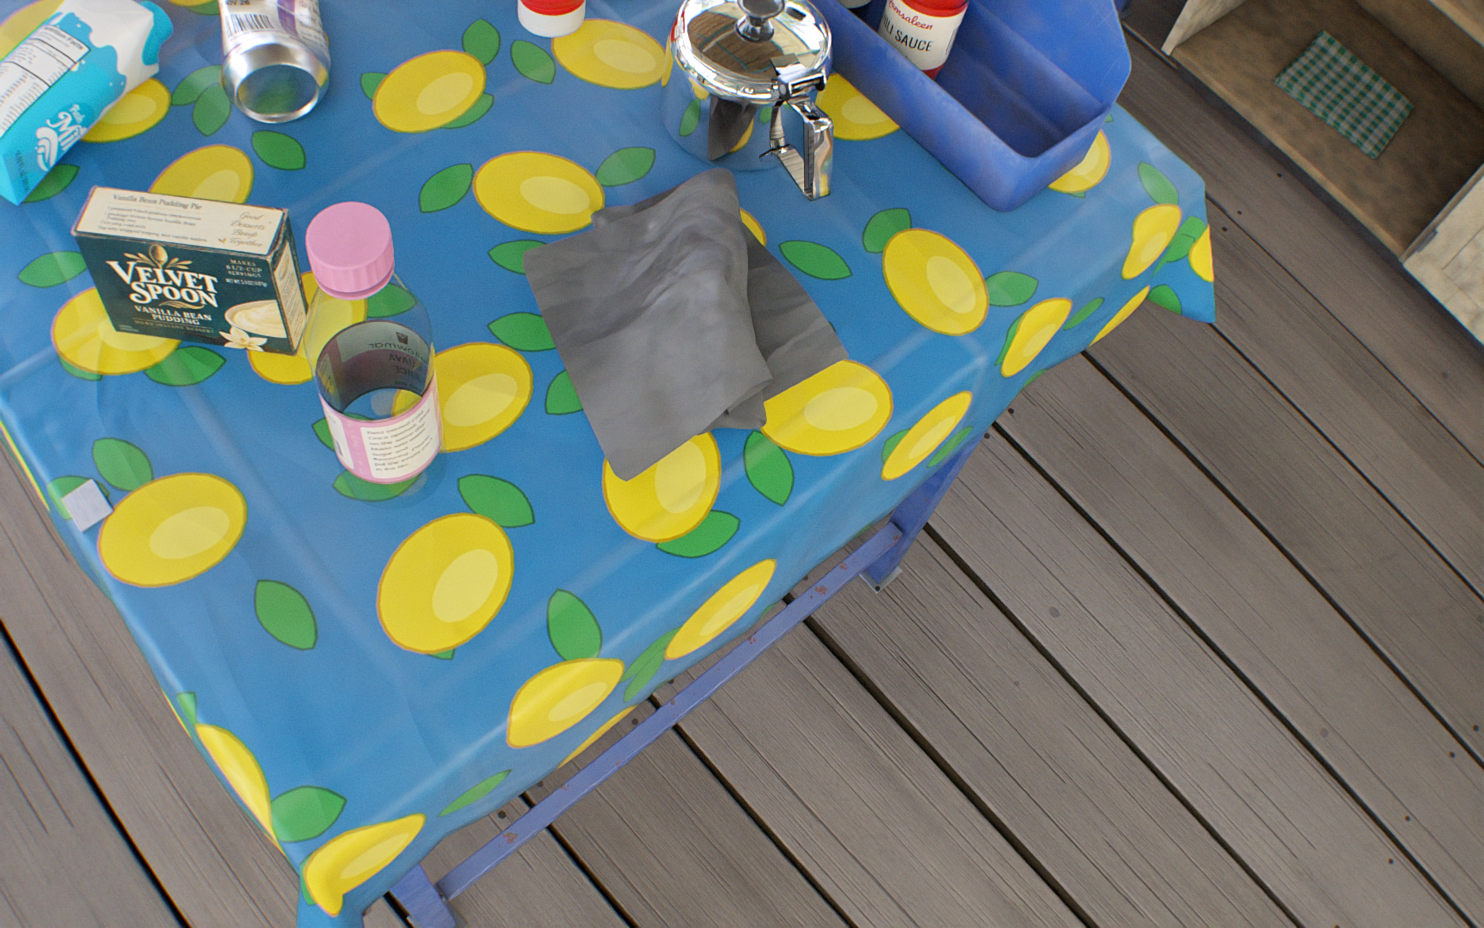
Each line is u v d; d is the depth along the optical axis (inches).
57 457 24.12
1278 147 72.18
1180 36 73.17
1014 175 29.09
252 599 23.37
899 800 52.72
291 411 25.39
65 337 25.44
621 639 24.16
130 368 25.32
